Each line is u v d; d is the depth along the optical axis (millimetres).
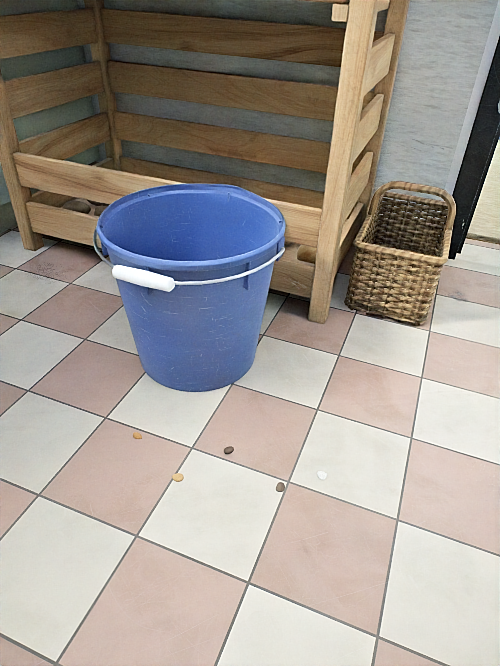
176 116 1283
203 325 702
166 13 1121
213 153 1260
